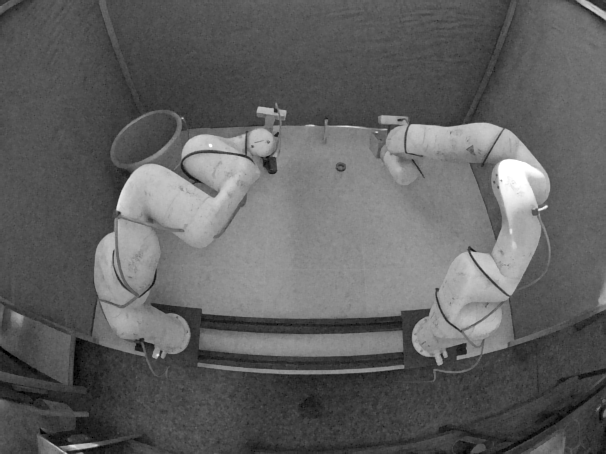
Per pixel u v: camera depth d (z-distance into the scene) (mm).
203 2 697
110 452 1056
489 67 832
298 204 1030
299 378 1429
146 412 1261
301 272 905
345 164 1125
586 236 468
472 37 749
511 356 1400
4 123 356
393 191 1062
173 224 409
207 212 413
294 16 778
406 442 1064
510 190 370
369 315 835
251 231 976
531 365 1339
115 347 754
